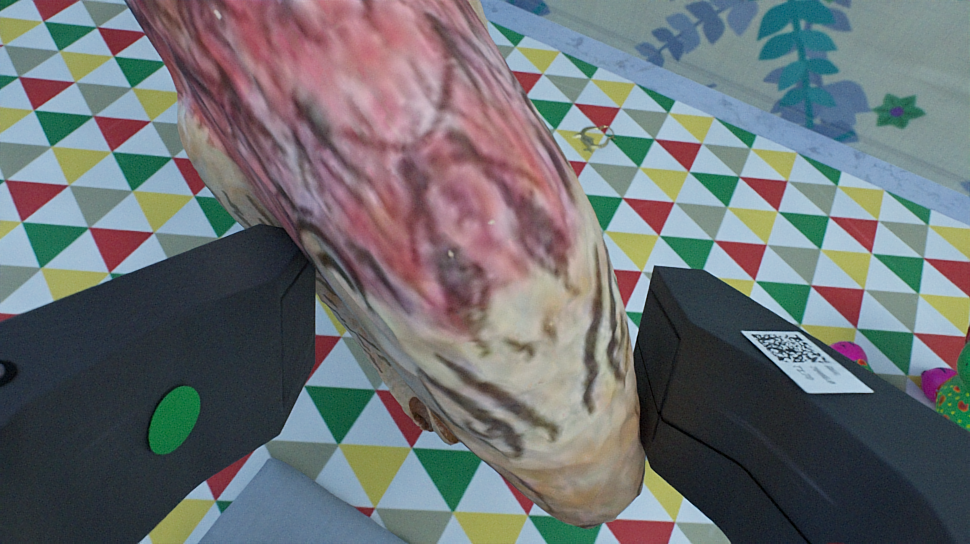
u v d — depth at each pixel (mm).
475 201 63
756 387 75
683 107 419
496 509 264
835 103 400
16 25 391
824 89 397
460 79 67
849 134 411
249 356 80
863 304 345
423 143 63
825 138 419
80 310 67
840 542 64
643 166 385
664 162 389
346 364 292
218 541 229
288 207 76
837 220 378
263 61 68
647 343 99
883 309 345
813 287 348
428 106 64
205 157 86
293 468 253
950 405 254
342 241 69
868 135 406
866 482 61
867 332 335
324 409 279
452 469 271
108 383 61
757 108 429
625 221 359
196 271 79
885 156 411
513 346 70
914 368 326
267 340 82
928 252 372
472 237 63
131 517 68
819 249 364
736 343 78
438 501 263
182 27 75
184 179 340
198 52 74
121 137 351
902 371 324
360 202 66
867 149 413
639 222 360
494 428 80
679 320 87
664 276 97
